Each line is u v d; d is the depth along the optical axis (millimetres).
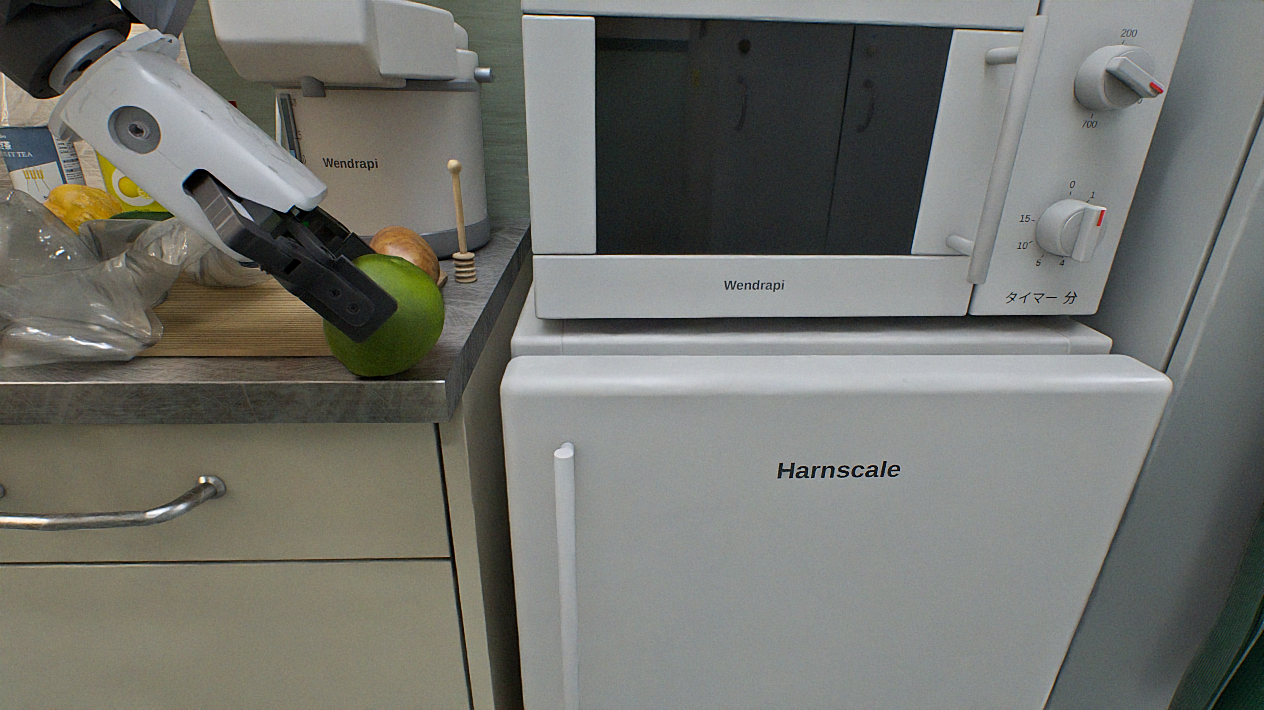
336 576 490
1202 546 524
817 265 449
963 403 419
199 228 295
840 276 454
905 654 511
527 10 372
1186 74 450
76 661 513
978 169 430
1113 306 518
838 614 489
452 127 618
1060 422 429
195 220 293
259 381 379
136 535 466
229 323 456
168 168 283
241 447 441
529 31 376
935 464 437
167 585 486
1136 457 444
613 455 421
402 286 358
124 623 499
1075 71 409
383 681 538
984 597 490
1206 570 535
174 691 531
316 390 383
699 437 419
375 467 453
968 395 416
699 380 407
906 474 439
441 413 393
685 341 461
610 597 470
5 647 503
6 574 474
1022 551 473
